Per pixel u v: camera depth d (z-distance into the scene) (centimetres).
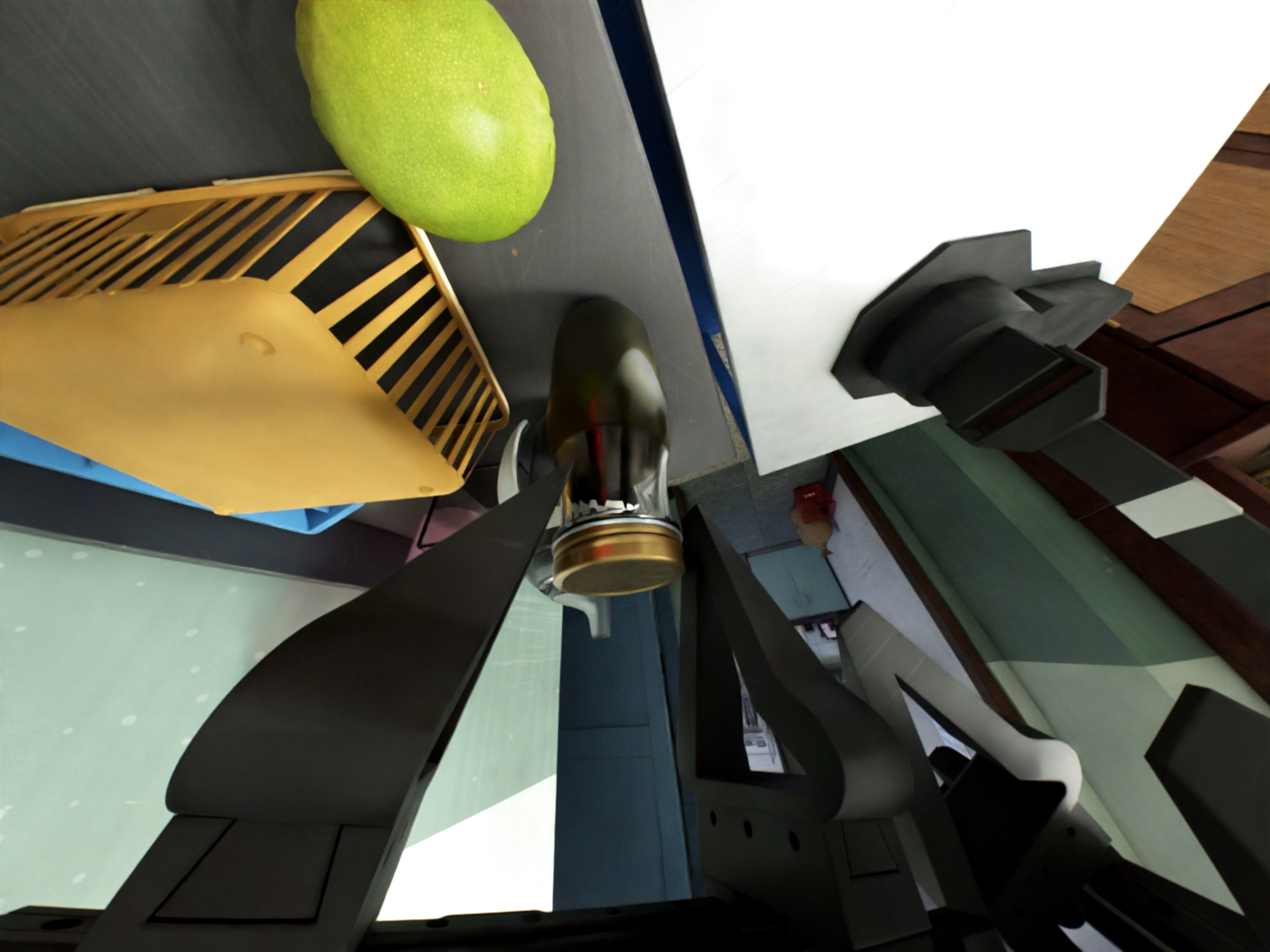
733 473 186.3
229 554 22.9
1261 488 39.4
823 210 24.5
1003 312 26.1
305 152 10.1
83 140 9.0
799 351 36.3
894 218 25.5
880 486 134.4
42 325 7.2
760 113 19.6
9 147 8.8
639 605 145.7
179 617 20.9
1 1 6.8
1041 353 24.6
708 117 19.6
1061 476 66.7
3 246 9.6
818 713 5.0
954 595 105.2
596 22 8.7
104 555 19.0
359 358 16.7
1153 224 27.3
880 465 127.6
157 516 20.3
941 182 23.6
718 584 8.1
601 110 10.2
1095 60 18.3
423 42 6.1
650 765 111.5
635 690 127.7
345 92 6.3
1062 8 16.5
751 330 33.3
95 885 14.9
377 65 6.1
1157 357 45.4
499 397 18.9
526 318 16.0
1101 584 60.5
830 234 26.1
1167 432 47.0
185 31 7.8
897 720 6.6
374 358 16.9
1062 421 24.3
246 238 8.6
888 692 6.7
